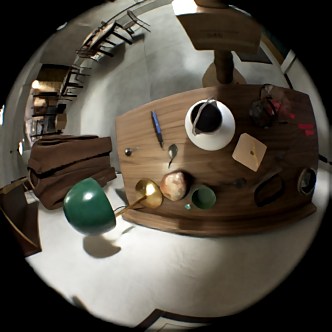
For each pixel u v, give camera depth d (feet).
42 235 0.675
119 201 2.420
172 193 1.126
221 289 0.312
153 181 1.460
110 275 0.548
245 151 0.721
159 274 0.625
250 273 0.328
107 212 0.673
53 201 1.451
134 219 1.462
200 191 1.174
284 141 0.652
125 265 0.724
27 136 8.566
